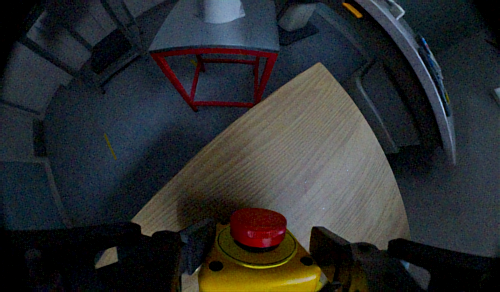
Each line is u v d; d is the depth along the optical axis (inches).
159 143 30.84
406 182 13.29
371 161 5.96
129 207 27.39
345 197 5.48
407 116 10.16
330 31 45.81
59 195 19.35
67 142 22.93
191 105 28.43
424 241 5.92
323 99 5.75
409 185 12.48
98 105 27.39
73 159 23.46
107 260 3.23
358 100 14.84
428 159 11.29
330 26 46.61
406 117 10.35
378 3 4.82
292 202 5.06
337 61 43.25
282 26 38.58
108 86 28.51
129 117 29.67
